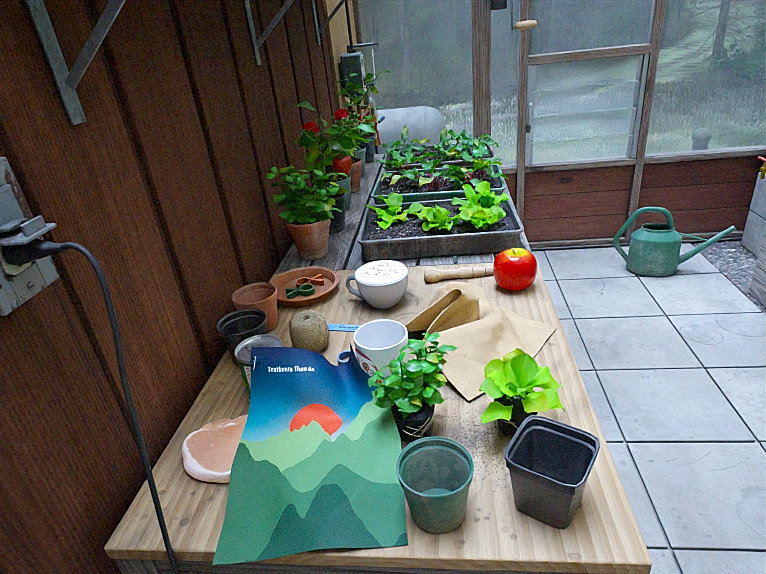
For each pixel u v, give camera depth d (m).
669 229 2.481
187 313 0.853
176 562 0.584
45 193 0.550
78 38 0.609
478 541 0.529
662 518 1.400
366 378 0.709
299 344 0.840
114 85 0.688
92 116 0.628
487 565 0.516
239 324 0.874
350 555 0.532
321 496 0.574
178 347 0.802
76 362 0.585
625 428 1.697
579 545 0.514
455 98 12.399
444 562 0.521
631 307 2.329
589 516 0.541
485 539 0.530
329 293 1.019
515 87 13.474
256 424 0.691
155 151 0.760
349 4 2.356
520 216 2.868
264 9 1.261
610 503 0.552
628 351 2.052
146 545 0.566
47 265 0.494
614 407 1.787
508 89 13.194
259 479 0.615
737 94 9.847
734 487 1.461
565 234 2.914
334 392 0.719
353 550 0.535
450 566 0.523
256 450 0.650
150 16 0.762
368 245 1.128
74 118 0.589
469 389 0.723
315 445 0.646
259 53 1.213
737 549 1.309
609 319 2.263
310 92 1.666
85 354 0.614
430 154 1.455
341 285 1.068
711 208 2.768
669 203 2.771
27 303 0.521
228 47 1.038
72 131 0.593
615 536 0.518
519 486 0.528
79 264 0.596
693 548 1.323
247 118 1.137
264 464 0.630
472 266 1.082
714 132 7.901
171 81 0.813
